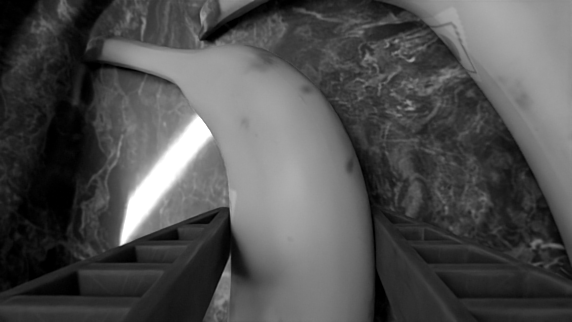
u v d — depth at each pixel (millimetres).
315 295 97
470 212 130
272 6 141
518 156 130
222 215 115
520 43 101
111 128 144
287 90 108
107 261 80
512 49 102
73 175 144
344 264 99
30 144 146
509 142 131
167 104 142
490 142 131
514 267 72
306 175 102
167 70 125
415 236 100
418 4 114
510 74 104
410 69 135
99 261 78
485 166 131
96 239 141
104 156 143
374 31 137
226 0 130
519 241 128
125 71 145
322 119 108
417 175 133
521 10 100
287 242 100
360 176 109
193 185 139
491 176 130
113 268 74
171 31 144
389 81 136
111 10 147
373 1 138
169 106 142
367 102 136
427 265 73
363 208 106
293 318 97
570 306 57
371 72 136
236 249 108
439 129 133
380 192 133
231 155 111
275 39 140
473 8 105
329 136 106
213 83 114
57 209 144
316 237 99
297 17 140
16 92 148
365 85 136
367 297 103
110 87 145
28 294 64
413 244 86
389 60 136
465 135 132
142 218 140
